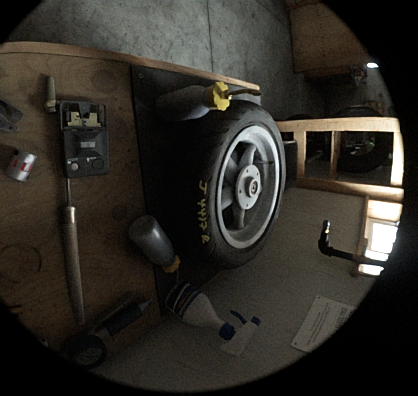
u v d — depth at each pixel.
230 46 1.991
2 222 0.252
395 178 1.047
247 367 0.351
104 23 1.111
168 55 1.468
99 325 0.370
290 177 1.498
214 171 0.375
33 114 0.270
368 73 4.343
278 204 0.631
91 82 0.323
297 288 0.562
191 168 0.374
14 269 0.264
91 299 0.356
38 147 0.280
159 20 1.375
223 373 0.345
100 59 0.328
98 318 0.351
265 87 2.601
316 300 0.498
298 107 3.632
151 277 0.454
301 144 1.504
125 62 0.362
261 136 0.534
